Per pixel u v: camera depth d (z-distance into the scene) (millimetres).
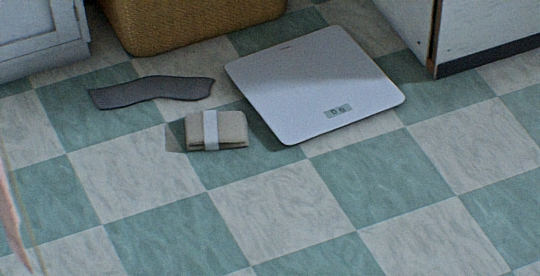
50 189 2806
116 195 2792
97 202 2781
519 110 2928
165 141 2890
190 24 3021
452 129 2895
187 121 2887
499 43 2979
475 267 2649
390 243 2694
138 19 2937
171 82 2993
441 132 2890
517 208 2746
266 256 2679
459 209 2748
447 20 2830
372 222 2731
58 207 2774
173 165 2844
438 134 2886
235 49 3073
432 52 2955
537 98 2951
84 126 2924
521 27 2963
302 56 3021
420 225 2723
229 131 2861
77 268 2668
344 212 2750
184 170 2834
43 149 2882
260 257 2678
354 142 2876
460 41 2912
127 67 3042
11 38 2895
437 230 2713
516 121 2907
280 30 3111
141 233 2724
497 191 2777
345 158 2847
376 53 3054
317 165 2835
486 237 2698
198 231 2725
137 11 2913
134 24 2953
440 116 2921
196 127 2873
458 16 2834
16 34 2891
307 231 2719
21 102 2976
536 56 3038
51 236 2723
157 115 2941
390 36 3091
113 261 2678
